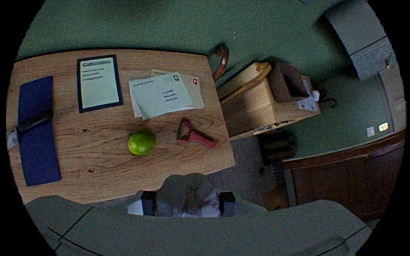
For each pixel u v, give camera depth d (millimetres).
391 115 764
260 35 549
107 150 345
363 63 416
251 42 589
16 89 216
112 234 55
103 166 330
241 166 1542
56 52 321
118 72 410
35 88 260
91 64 369
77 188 279
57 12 205
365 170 1131
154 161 400
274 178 1749
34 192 203
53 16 207
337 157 1289
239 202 109
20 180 182
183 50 554
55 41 283
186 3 349
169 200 103
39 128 254
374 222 811
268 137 1871
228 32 505
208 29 472
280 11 422
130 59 439
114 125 371
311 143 1555
